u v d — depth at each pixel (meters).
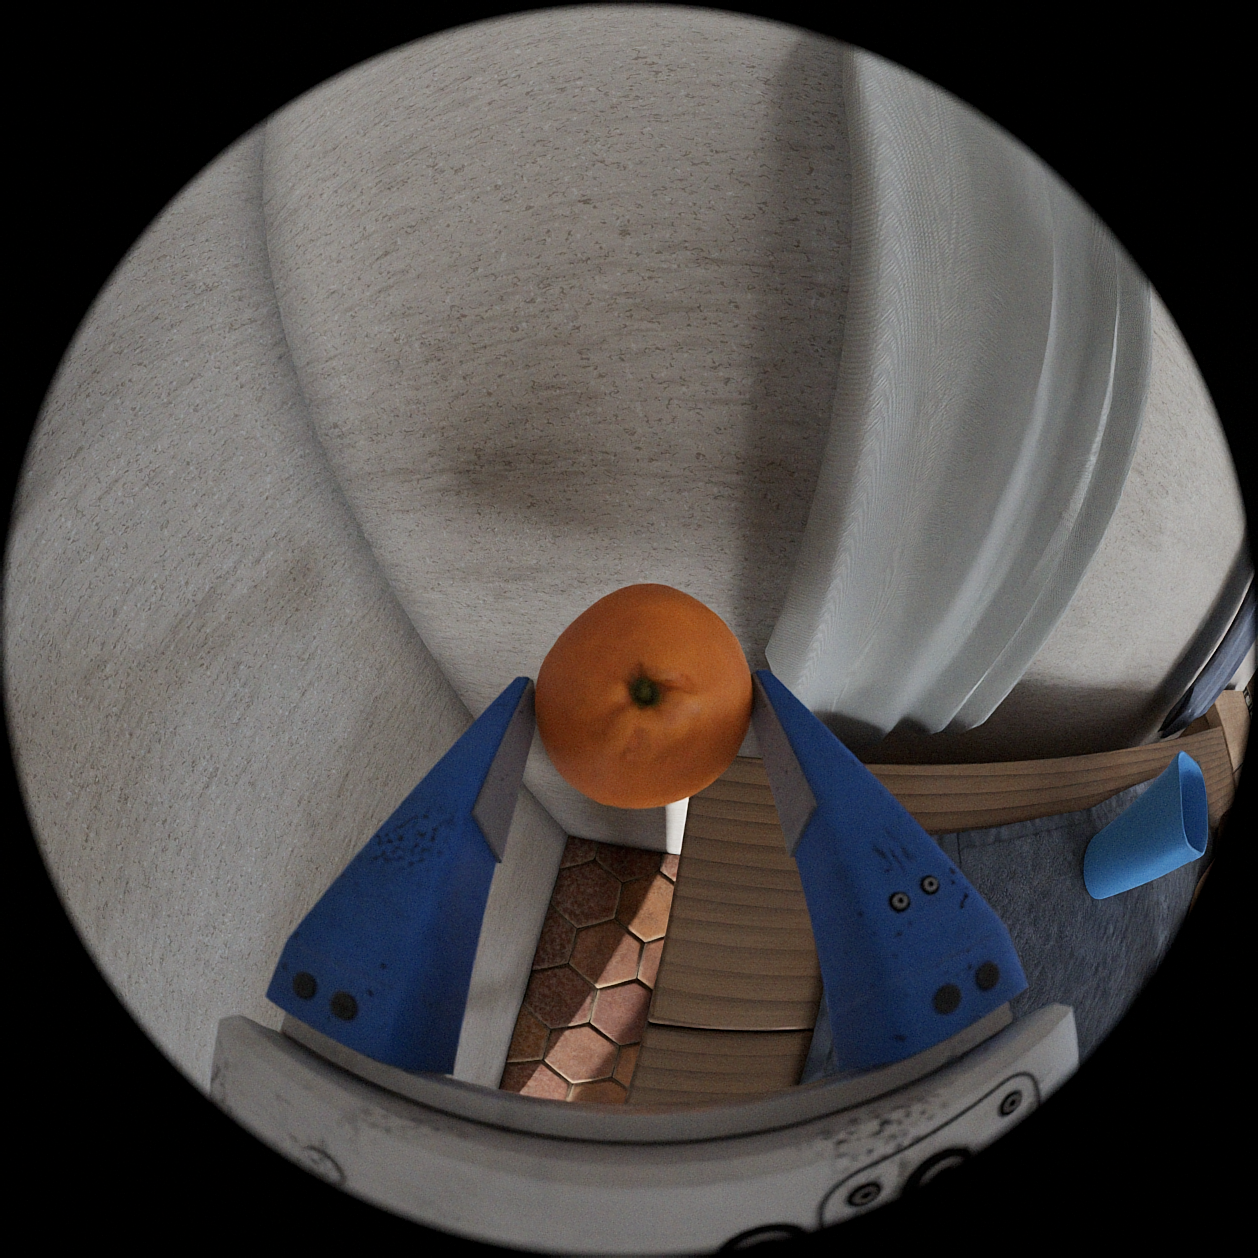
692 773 0.086
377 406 0.197
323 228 0.096
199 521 0.135
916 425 0.106
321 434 0.215
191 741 0.134
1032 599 0.121
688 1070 0.100
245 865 0.157
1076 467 0.076
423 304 0.147
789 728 0.081
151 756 0.101
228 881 0.137
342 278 0.127
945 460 0.111
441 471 0.230
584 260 0.128
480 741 0.081
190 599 0.136
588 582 0.279
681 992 0.130
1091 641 0.190
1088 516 0.090
